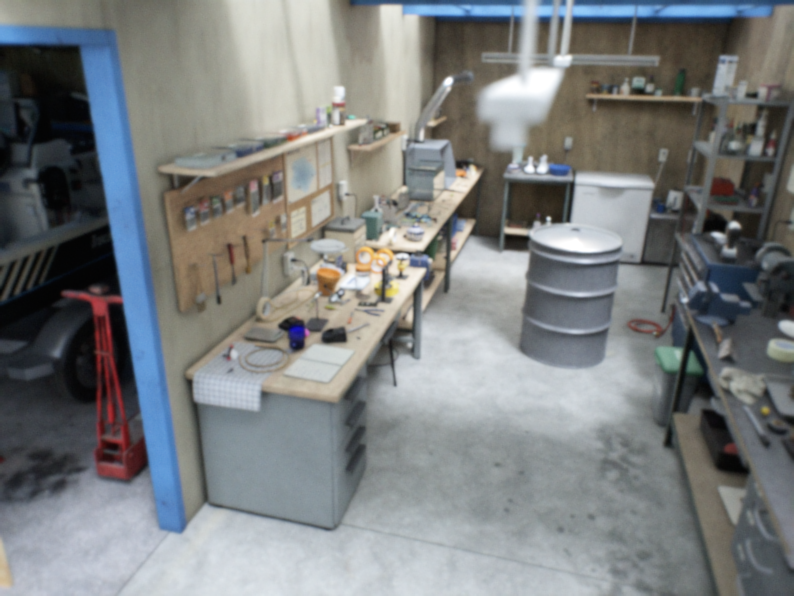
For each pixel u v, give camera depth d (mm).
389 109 5203
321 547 2715
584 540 2786
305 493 2744
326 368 2684
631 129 6381
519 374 4175
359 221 4049
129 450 3015
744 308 2913
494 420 3657
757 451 2024
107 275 3969
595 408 3802
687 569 2647
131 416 3277
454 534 2801
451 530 2824
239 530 2800
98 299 2813
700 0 3561
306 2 3418
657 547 2758
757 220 4350
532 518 2907
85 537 2750
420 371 4186
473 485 3114
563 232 4399
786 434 2118
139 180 2236
